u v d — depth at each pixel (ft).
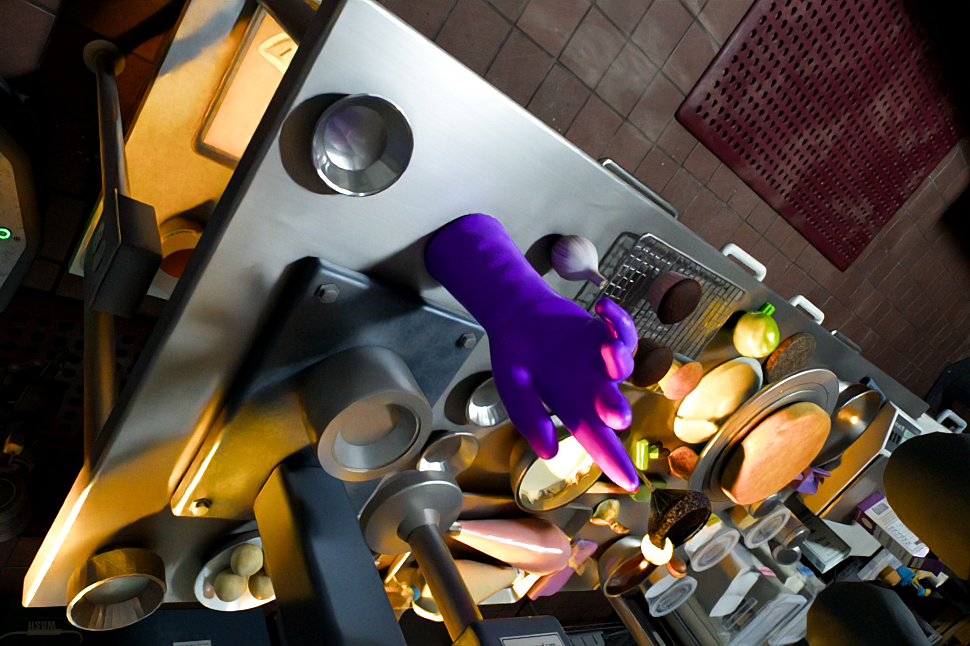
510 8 4.867
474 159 1.977
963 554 0.282
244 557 2.406
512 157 2.036
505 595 3.684
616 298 2.566
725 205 7.377
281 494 2.106
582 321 1.744
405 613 8.381
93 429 2.678
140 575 2.103
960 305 12.331
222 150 3.733
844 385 3.903
